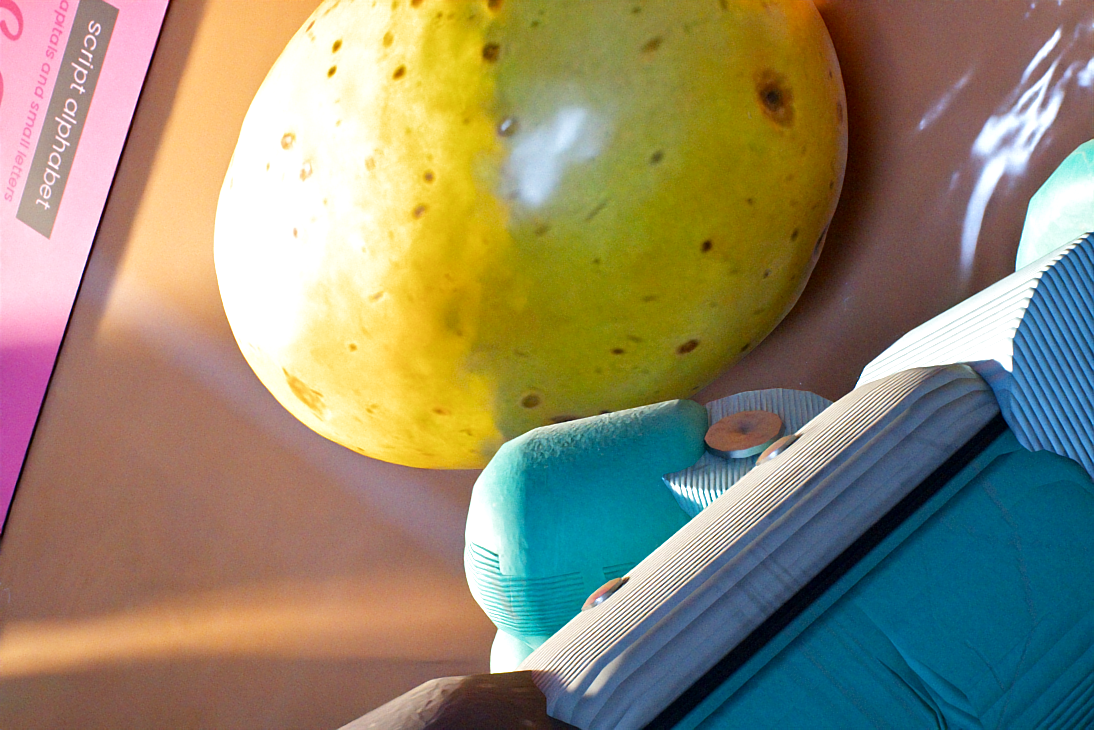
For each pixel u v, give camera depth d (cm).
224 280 21.3
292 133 19.5
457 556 26.3
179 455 28.9
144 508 29.5
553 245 17.9
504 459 11.0
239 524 28.4
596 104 17.4
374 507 26.9
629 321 18.3
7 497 31.0
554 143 17.5
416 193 18.3
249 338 21.2
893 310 22.1
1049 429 5.8
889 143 21.8
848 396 6.5
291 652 28.3
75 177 28.8
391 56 18.5
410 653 27.1
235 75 26.9
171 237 28.1
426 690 5.6
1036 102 20.8
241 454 28.2
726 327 18.8
